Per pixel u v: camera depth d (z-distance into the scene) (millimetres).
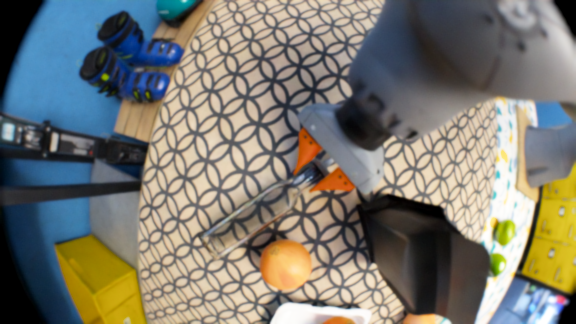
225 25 312
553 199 387
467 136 311
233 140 304
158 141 302
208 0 598
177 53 533
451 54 56
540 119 543
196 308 290
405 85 102
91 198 495
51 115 221
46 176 229
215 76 307
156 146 301
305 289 297
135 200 501
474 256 83
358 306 296
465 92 81
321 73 310
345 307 296
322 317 290
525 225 309
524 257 662
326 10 316
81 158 418
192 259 295
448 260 114
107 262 412
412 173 306
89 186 273
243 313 292
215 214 299
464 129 312
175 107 304
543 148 212
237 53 309
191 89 306
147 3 472
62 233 297
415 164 307
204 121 304
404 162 307
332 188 236
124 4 346
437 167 307
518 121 308
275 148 304
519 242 306
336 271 299
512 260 304
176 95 305
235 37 311
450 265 112
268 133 305
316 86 309
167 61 526
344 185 218
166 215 297
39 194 98
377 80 114
